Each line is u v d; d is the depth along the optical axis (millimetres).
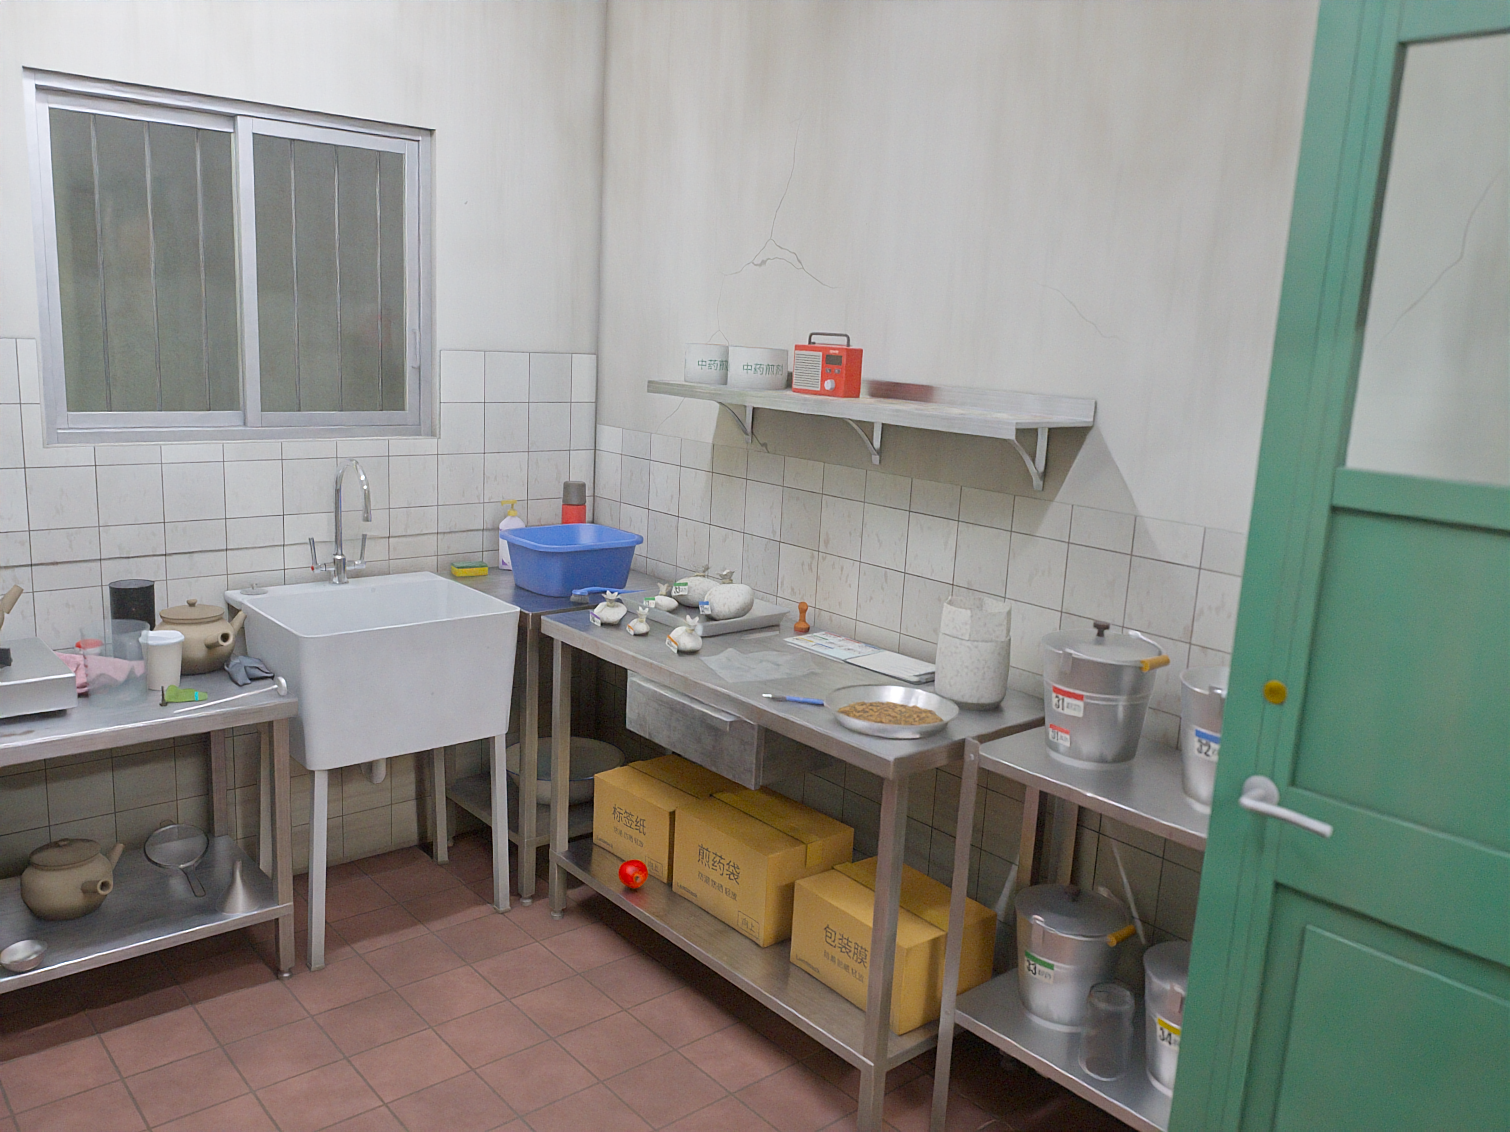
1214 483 2303
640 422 3690
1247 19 2173
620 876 3065
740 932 2887
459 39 3350
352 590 3305
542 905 3388
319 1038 2724
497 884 3318
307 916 3261
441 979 2988
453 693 3082
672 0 3389
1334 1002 1686
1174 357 2341
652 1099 2571
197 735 3235
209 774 3230
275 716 2776
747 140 3208
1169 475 2372
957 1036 2859
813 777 3241
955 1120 2553
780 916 2833
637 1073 2657
